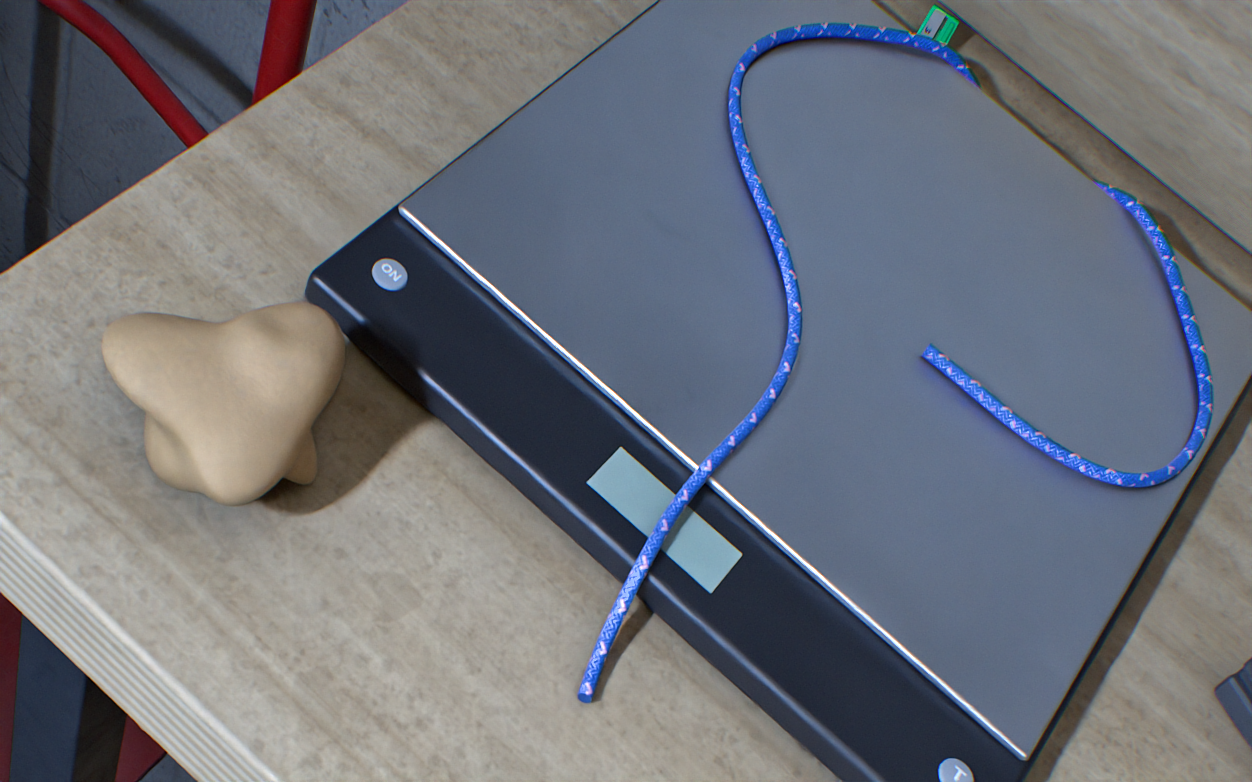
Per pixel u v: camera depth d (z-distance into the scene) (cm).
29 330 57.8
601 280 64.2
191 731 53.8
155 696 54.0
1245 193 80.6
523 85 72.0
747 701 59.4
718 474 61.1
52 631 56.0
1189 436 70.4
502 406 60.3
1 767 146.3
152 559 54.9
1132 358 71.8
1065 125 82.9
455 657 56.6
